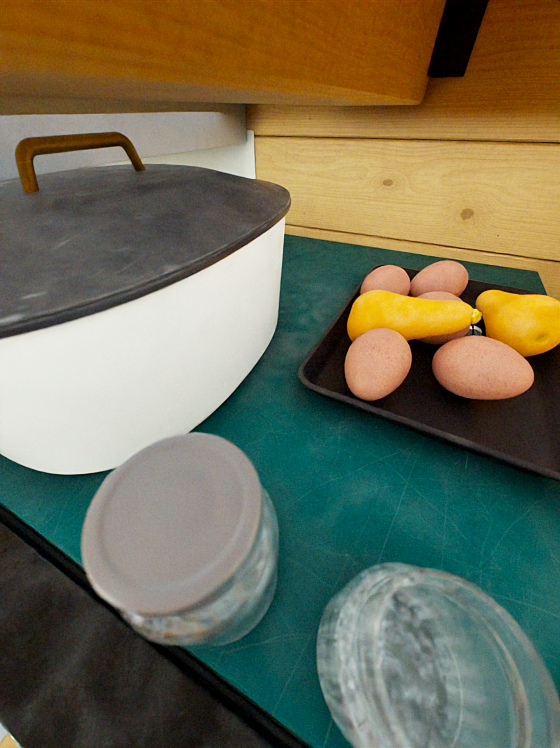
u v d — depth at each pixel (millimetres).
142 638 164
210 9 77
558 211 471
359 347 246
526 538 184
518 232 510
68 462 194
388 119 490
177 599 72
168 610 71
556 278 528
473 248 555
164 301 153
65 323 121
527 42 381
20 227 142
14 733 139
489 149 460
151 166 270
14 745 1154
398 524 191
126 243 149
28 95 127
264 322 284
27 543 200
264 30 97
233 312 215
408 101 364
